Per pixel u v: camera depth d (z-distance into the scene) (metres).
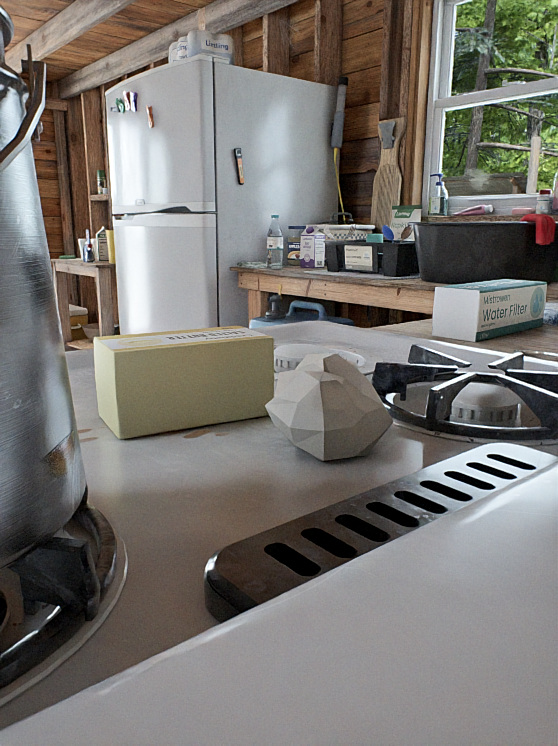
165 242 2.587
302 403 0.377
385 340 0.754
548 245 1.654
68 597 0.225
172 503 0.331
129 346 0.428
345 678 0.067
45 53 3.818
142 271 2.781
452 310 0.895
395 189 2.580
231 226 2.473
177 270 2.558
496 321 0.906
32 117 0.196
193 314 2.534
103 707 0.063
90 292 5.666
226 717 0.061
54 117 5.325
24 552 0.207
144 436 0.436
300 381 0.382
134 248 2.815
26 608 0.232
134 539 0.293
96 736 0.059
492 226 1.599
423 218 2.534
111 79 4.483
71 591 0.224
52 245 5.554
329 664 0.069
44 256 0.225
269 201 2.570
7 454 0.198
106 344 0.434
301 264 2.430
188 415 0.446
